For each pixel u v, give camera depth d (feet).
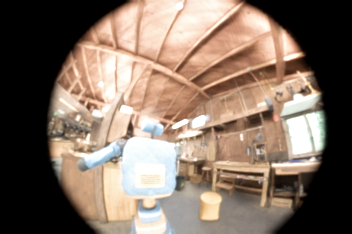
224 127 7.657
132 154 1.191
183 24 2.127
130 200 1.947
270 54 1.991
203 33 2.567
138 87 7.737
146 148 1.378
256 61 3.066
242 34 1.845
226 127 7.447
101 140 1.865
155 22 1.903
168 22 1.991
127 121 2.812
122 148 1.422
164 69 6.009
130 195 0.888
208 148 8.537
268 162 3.295
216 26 1.805
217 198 2.747
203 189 5.690
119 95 2.569
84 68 2.851
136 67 5.520
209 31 2.192
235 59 3.765
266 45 1.664
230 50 3.218
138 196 0.961
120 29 1.716
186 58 4.914
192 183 7.116
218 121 6.321
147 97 9.442
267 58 2.364
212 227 1.639
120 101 2.701
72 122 3.342
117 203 1.558
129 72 5.742
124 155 1.168
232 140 6.560
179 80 7.242
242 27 1.466
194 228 1.679
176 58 5.020
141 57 4.640
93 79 4.455
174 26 2.268
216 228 1.546
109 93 7.071
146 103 10.396
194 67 5.824
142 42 3.248
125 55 3.711
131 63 4.978
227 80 6.347
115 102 2.430
